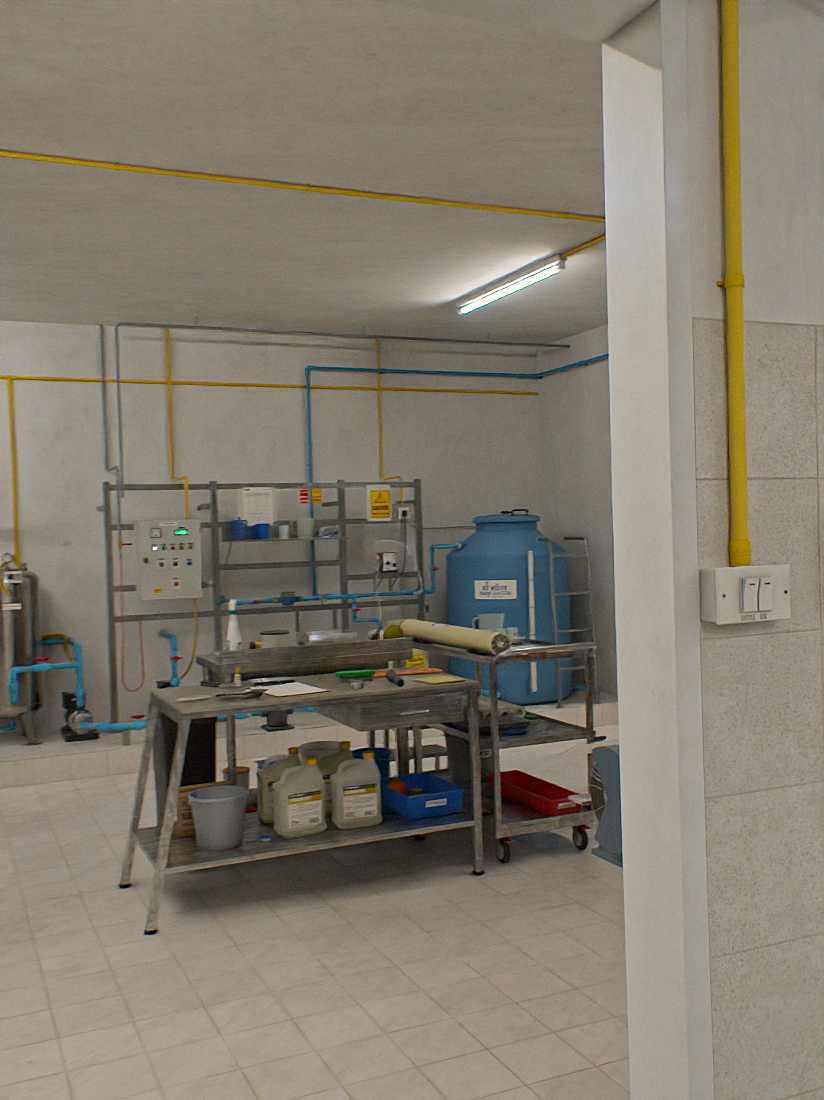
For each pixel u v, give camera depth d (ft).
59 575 23.624
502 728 15.466
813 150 4.784
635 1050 4.846
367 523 25.176
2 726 22.153
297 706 13.125
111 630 22.801
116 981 11.161
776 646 4.708
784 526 4.724
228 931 12.441
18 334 23.265
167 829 12.506
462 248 18.282
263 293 21.211
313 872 14.490
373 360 26.628
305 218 16.288
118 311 22.509
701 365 4.536
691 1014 4.511
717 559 4.575
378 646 15.806
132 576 24.261
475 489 27.804
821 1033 4.816
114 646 22.828
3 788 20.092
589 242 18.018
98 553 23.958
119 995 10.814
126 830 16.895
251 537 24.025
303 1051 9.519
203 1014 10.316
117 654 24.136
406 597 27.020
